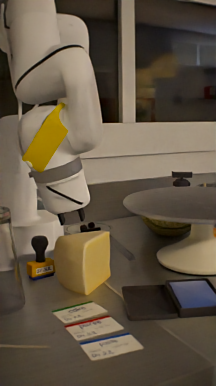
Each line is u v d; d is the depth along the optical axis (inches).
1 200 33.13
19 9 25.76
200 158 58.42
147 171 54.85
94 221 45.56
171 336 21.77
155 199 32.85
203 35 104.70
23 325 23.05
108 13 341.81
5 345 19.82
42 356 19.93
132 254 33.51
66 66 24.41
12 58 26.14
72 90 24.19
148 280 29.48
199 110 109.28
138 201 32.21
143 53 443.52
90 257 27.23
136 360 19.59
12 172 32.46
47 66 24.67
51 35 25.82
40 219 34.39
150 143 53.97
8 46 26.99
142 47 392.04
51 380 17.96
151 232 41.22
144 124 53.21
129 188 46.87
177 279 29.53
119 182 46.22
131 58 51.10
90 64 25.55
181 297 25.27
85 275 26.74
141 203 31.51
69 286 27.66
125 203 31.58
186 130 56.20
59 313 24.51
